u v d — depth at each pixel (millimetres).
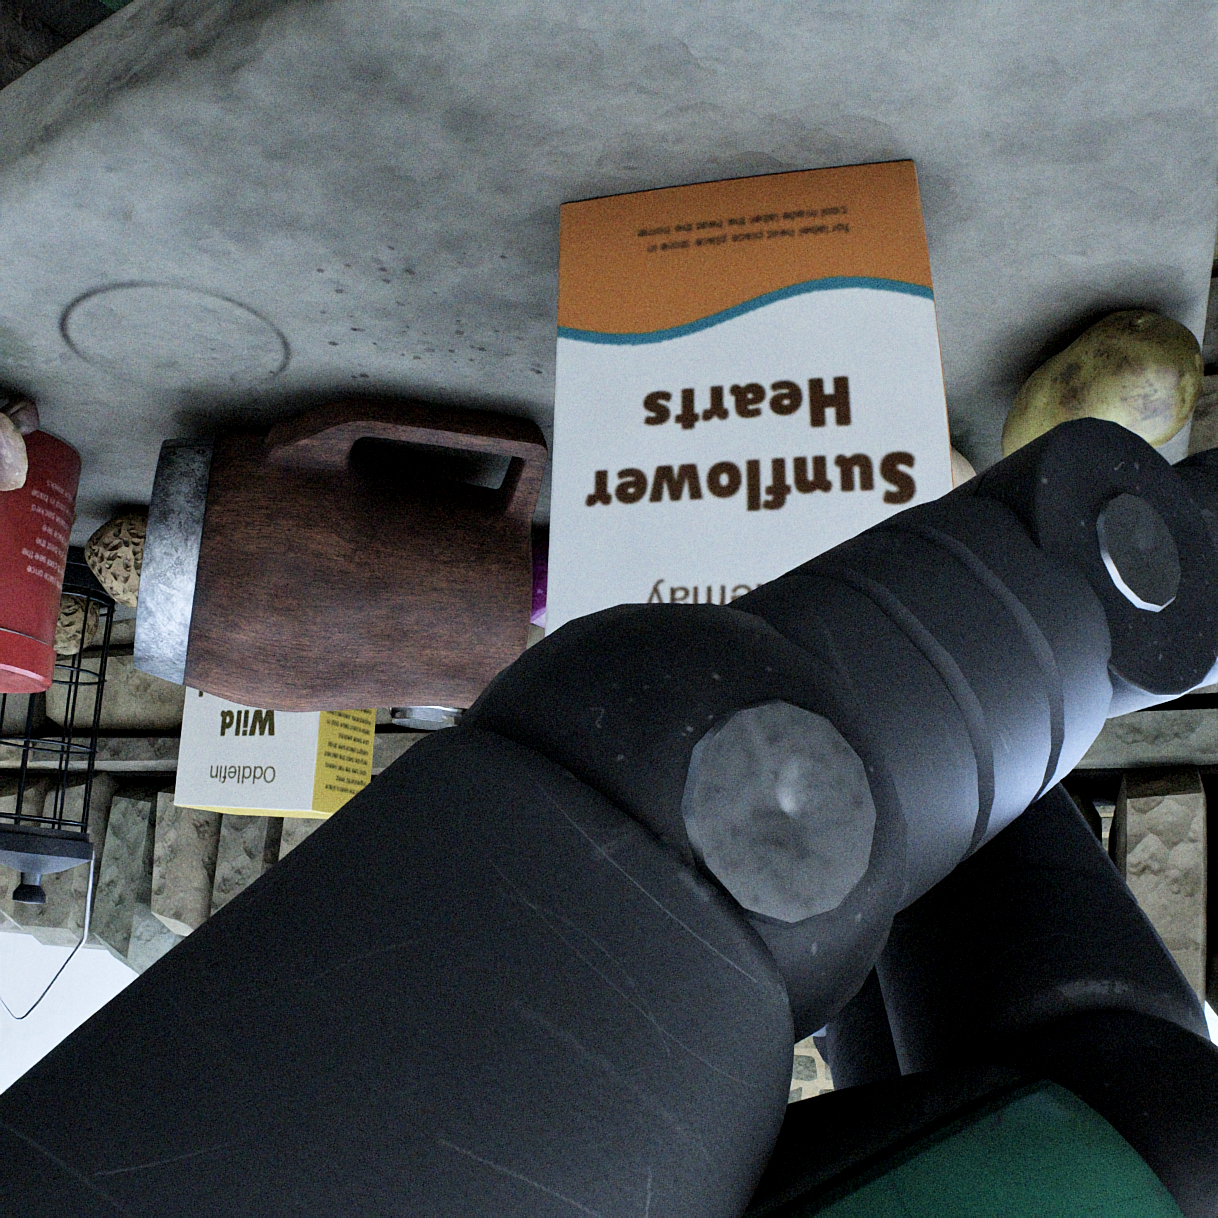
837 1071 110
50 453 529
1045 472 71
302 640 455
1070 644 66
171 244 356
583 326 305
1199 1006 63
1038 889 72
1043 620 66
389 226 339
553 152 294
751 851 54
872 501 259
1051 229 289
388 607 463
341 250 356
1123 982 62
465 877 52
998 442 443
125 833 970
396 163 305
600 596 287
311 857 58
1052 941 67
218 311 402
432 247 350
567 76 260
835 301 273
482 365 433
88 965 1327
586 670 61
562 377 305
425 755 61
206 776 704
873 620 64
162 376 462
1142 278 303
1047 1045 60
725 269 289
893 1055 101
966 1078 56
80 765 997
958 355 375
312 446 451
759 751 56
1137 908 72
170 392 478
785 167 286
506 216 328
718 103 263
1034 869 76
